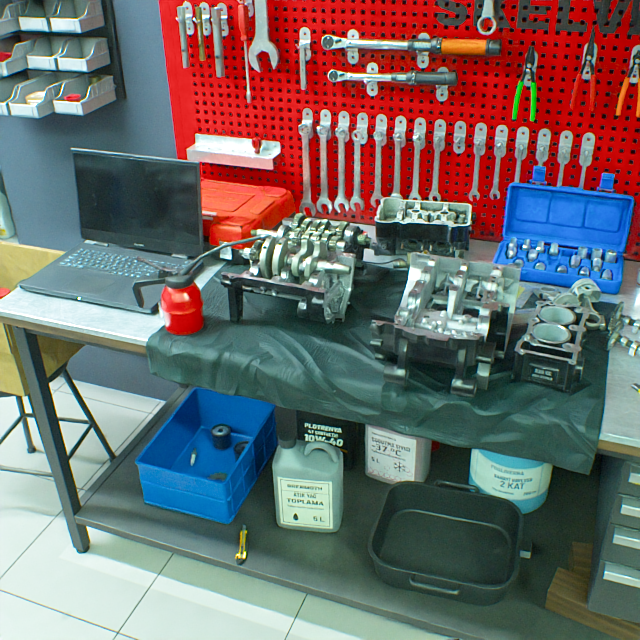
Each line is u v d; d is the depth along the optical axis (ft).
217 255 6.782
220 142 7.587
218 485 7.075
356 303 6.126
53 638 6.914
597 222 6.496
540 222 6.683
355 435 7.783
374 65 6.638
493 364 5.343
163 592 7.342
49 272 6.584
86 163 6.737
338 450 7.102
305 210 7.629
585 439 4.723
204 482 7.120
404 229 6.609
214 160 7.491
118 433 9.432
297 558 6.957
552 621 6.302
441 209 6.979
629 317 5.600
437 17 6.360
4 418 9.737
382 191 7.219
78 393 8.277
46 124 8.416
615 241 6.524
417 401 5.055
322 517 7.101
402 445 7.416
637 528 5.074
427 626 6.360
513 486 7.167
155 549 7.810
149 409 9.836
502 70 6.273
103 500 7.651
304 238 6.053
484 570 6.766
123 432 9.446
